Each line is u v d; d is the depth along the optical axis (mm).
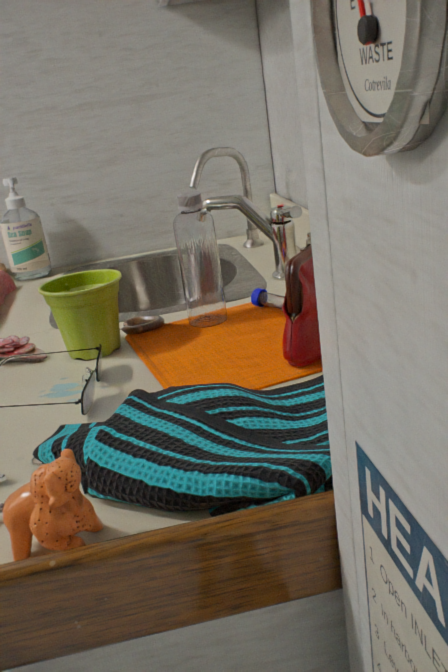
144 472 448
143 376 675
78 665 414
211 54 1144
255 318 788
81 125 1144
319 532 390
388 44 183
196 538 378
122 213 1206
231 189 1227
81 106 1134
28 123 1128
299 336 613
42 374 719
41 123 1132
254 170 1223
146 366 700
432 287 199
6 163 1143
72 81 1119
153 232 1227
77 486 408
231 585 392
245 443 483
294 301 610
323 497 392
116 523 443
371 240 242
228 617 422
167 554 376
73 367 726
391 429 259
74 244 1209
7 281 1084
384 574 304
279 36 1028
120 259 1199
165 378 655
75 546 406
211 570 386
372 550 317
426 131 179
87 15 1090
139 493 443
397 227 217
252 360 668
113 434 487
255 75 1168
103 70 1122
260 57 1159
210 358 689
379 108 197
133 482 447
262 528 382
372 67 197
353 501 335
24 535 413
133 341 771
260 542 385
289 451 463
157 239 1233
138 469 452
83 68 1115
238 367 656
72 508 408
